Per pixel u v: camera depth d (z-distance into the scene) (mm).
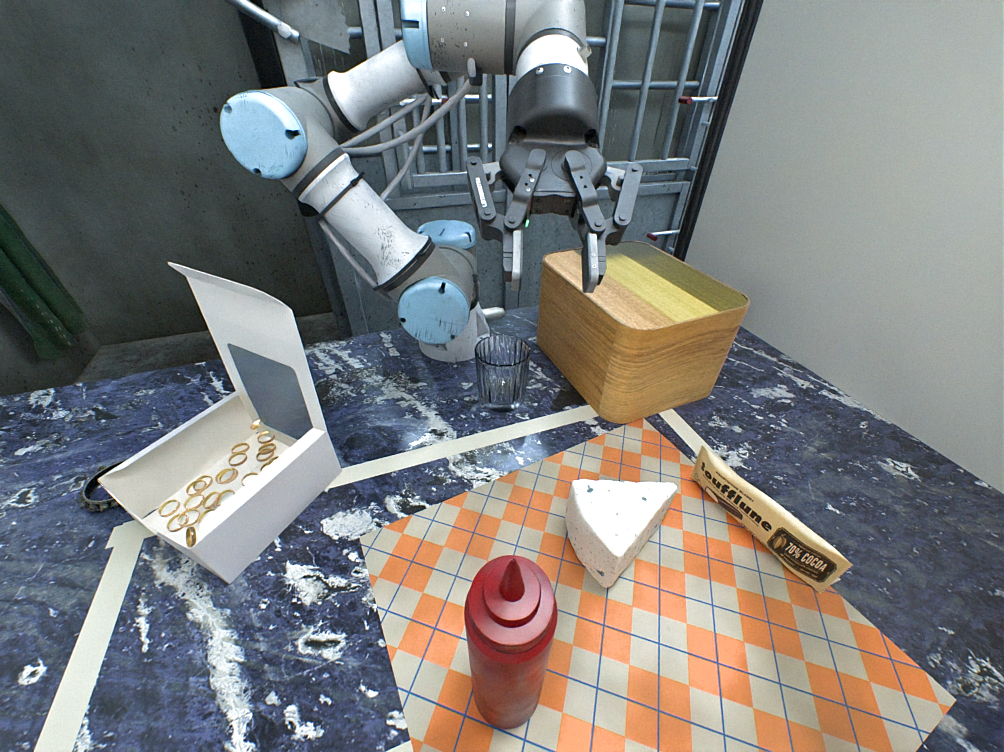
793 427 575
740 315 531
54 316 1775
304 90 444
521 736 305
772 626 368
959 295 491
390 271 480
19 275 1635
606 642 356
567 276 592
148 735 304
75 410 576
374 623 367
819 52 575
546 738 305
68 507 454
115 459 508
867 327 590
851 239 586
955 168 472
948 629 371
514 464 513
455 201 1446
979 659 353
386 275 485
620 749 301
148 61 1670
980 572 414
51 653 344
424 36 344
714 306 528
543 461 514
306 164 412
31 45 1543
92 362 2115
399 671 336
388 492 477
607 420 578
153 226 1998
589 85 310
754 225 723
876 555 426
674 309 519
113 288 2093
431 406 595
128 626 361
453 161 2145
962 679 341
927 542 439
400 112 470
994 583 405
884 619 377
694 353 540
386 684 331
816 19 571
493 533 435
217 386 622
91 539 425
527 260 1679
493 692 252
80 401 590
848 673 341
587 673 337
